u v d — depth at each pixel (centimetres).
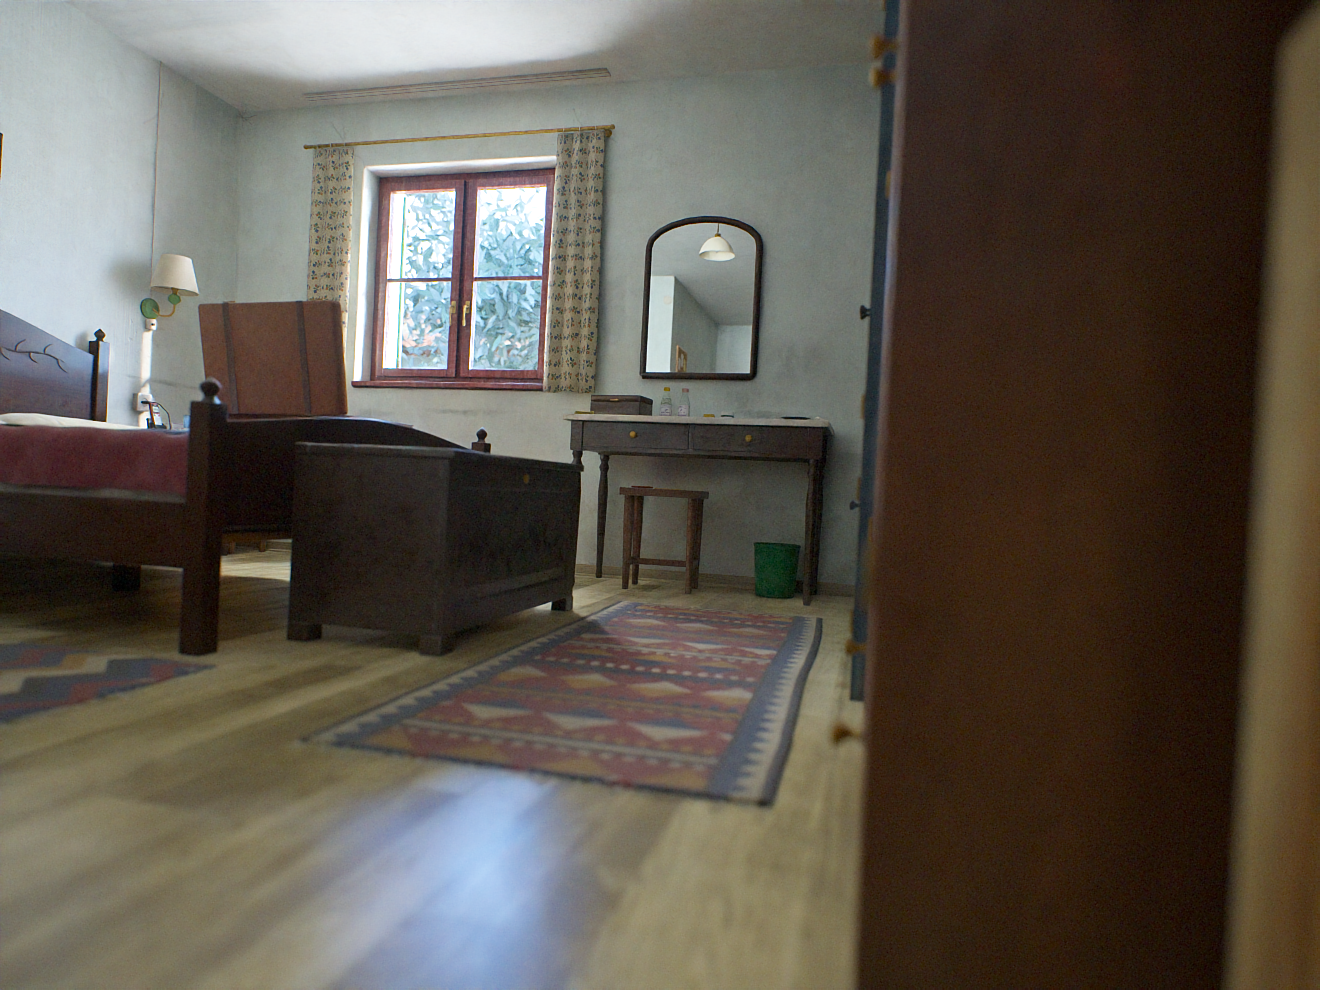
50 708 144.5
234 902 83.8
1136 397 60.0
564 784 121.5
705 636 250.1
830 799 120.8
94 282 379.7
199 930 78.4
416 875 91.4
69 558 201.0
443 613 205.1
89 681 163.7
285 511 219.7
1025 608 61.8
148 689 161.6
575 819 109.0
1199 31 59.0
